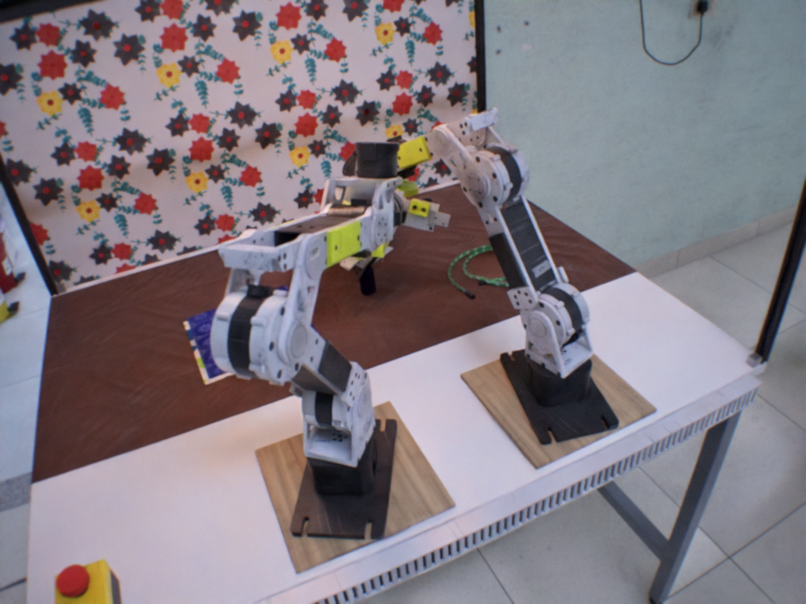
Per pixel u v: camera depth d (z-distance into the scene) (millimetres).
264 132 1417
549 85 1964
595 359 1015
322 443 797
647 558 1568
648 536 1395
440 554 776
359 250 709
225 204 1465
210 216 1464
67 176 1273
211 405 1013
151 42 1214
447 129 850
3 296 2884
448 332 1128
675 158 2397
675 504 1702
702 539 1592
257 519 812
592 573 1552
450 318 1164
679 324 1087
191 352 1142
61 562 764
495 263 1318
